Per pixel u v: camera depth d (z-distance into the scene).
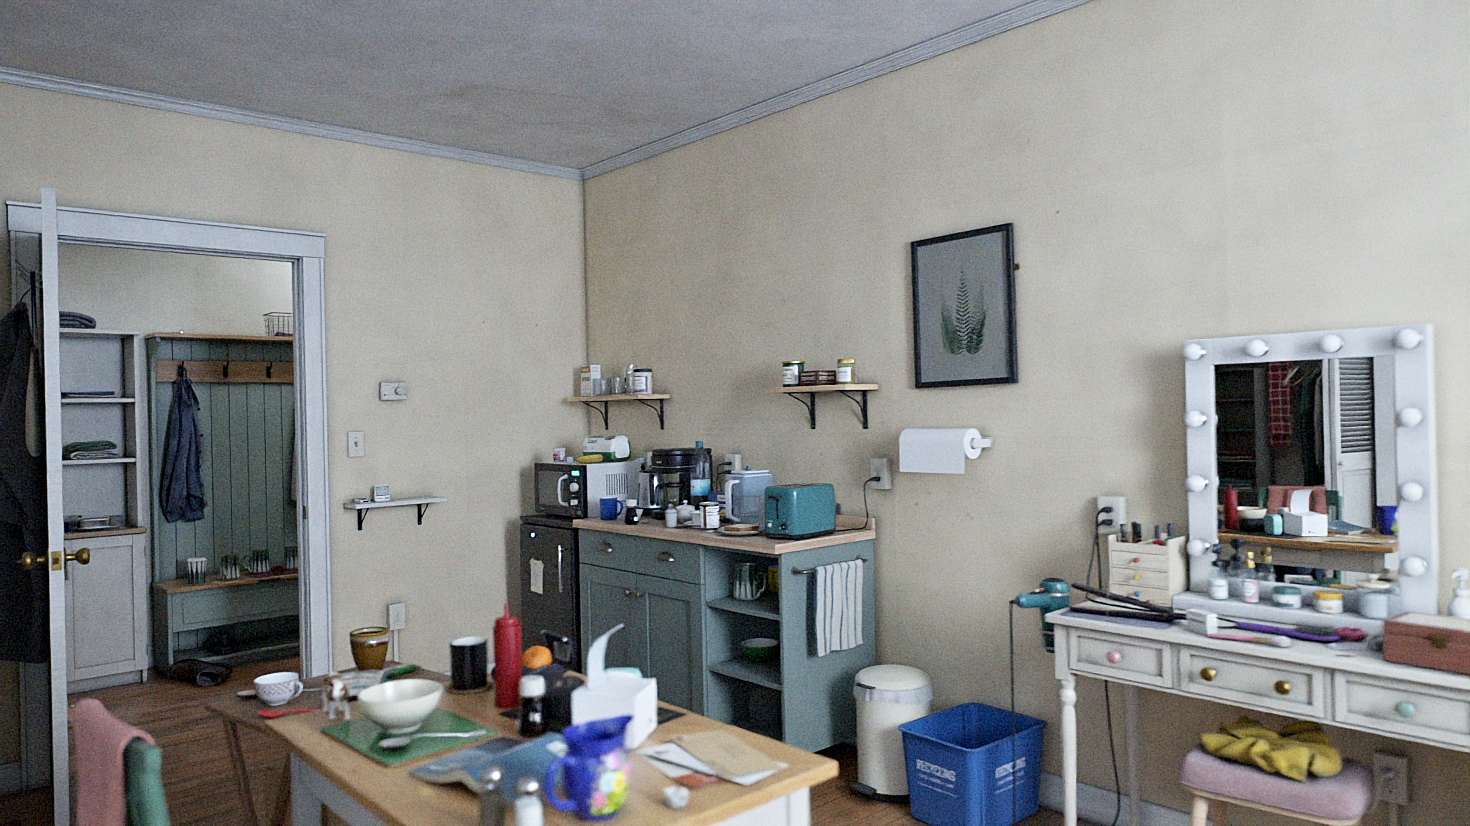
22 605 3.282
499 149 4.722
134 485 5.053
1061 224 3.119
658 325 4.719
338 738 1.758
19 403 3.231
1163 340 2.879
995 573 3.323
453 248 4.692
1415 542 2.342
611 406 5.029
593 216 5.126
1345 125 2.517
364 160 4.408
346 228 4.349
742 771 1.548
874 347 3.707
